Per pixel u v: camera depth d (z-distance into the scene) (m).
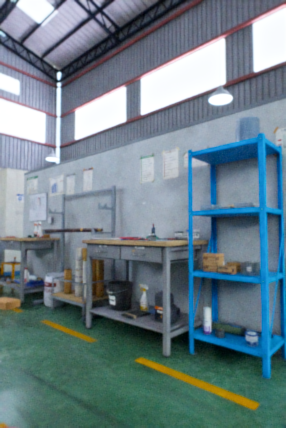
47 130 12.515
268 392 1.781
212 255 2.363
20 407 1.630
